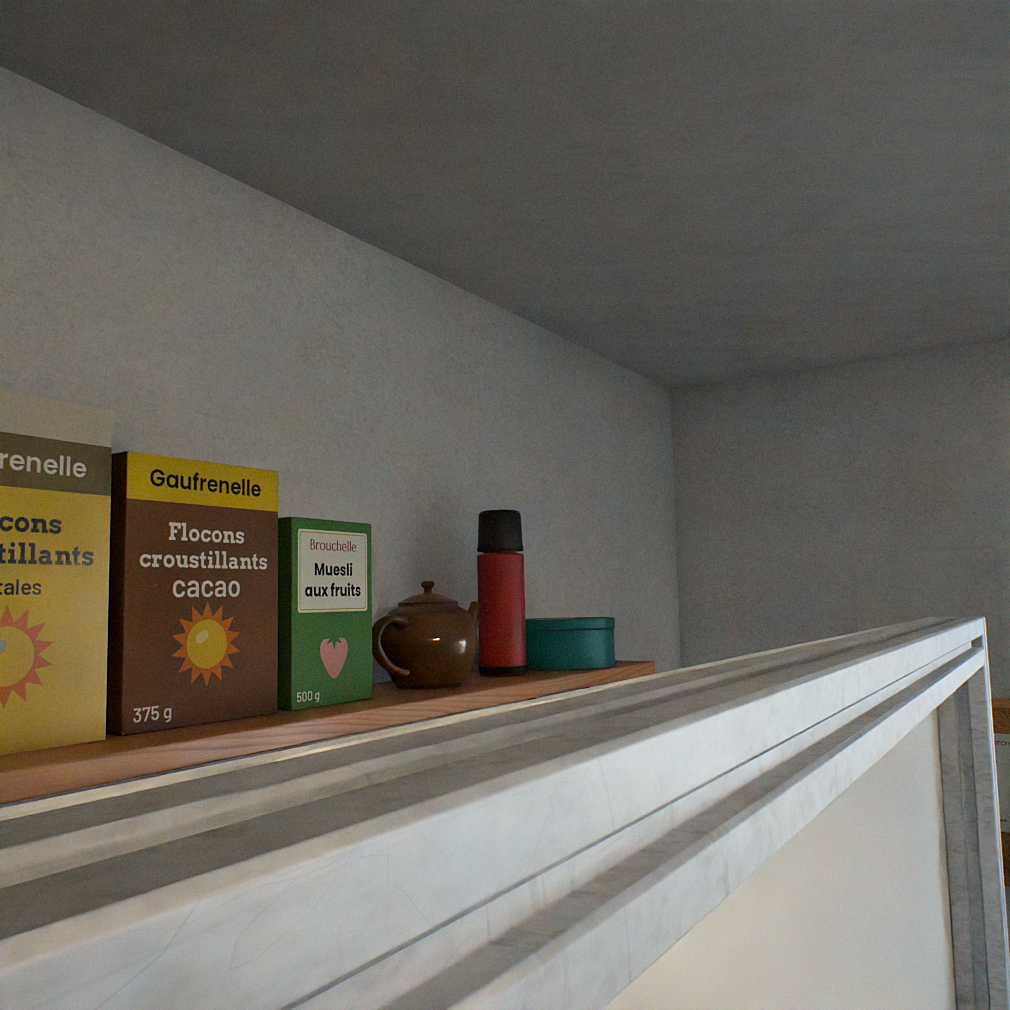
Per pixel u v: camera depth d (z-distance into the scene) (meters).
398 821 0.101
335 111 1.043
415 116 1.058
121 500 0.876
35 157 0.966
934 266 1.583
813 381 2.278
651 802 0.158
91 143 1.024
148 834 0.101
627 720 0.174
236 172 1.185
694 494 2.421
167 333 1.094
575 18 0.885
